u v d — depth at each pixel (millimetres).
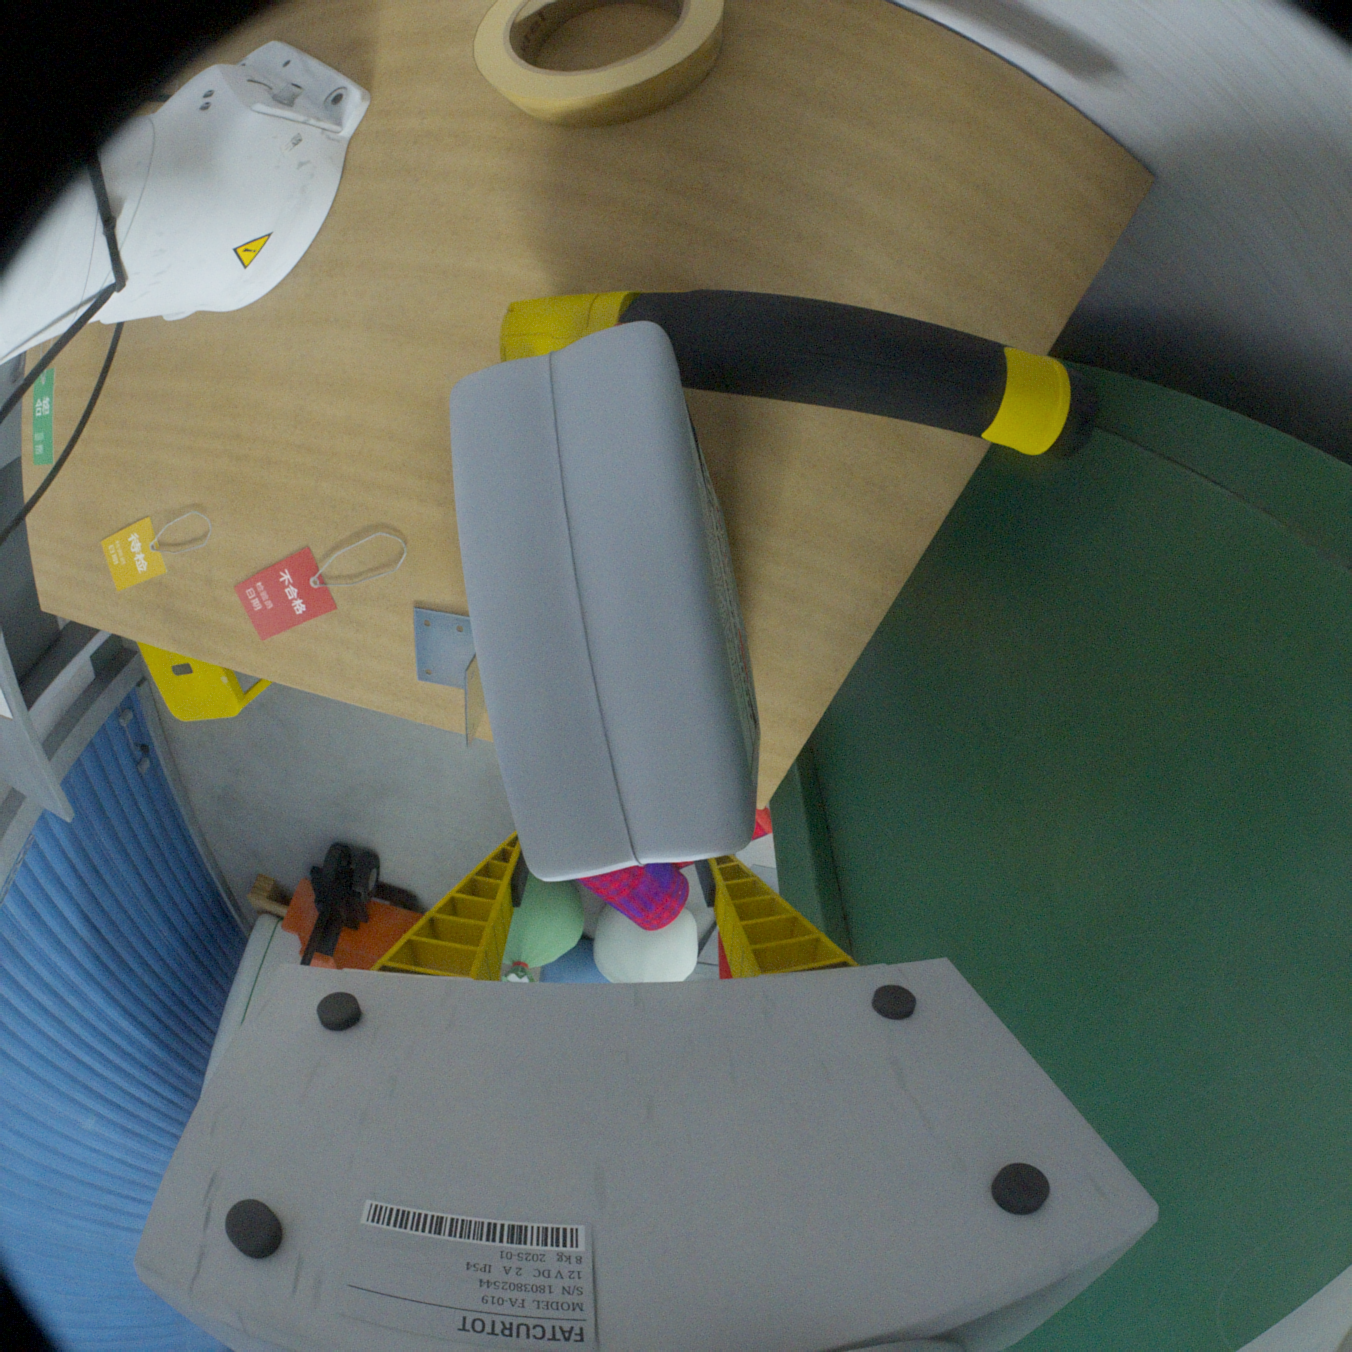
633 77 98
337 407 211
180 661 611
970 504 505
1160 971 238
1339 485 174
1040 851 342
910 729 523
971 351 145
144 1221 638
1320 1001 153
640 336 104
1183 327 322
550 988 68
